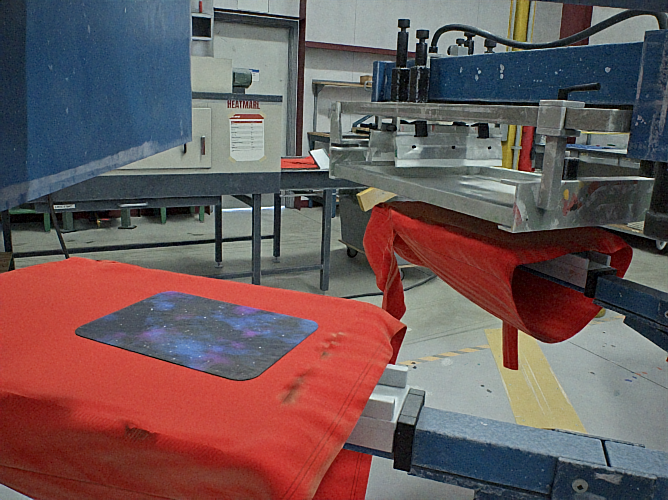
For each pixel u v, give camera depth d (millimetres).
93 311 745
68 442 508
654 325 1085
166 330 692
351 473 802
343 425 540
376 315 784
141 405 518
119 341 654
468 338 2945
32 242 4479
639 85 895
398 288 1586
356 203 3468
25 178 179
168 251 4391
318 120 6372
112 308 760
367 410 590
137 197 2774
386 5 6410
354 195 3484
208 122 2829
